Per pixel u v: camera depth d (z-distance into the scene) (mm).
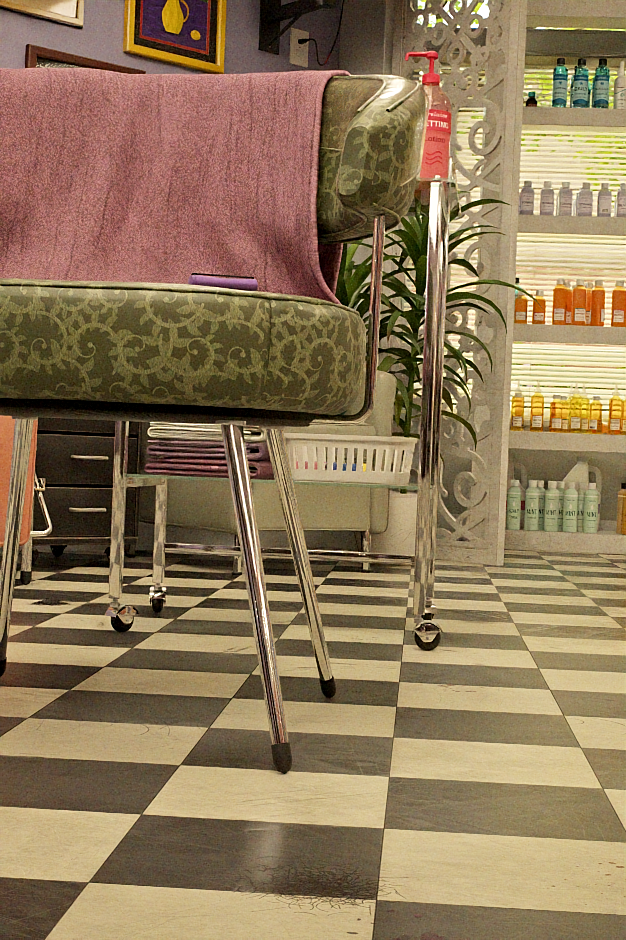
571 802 1613
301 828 1456
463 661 2677
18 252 2169
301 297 1790
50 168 2201
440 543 5250
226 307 1712
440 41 5303
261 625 1724
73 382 1711
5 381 1725
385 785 1658
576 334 5920
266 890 1248
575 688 2415
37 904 1186
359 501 4471
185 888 1245
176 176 2211
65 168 2209
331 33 5599
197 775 1670
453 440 5214
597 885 1302
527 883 1300
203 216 2205
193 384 1711
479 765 1786
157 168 2213
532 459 6453
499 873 1327
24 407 1763
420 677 2466
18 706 2052
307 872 1306
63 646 2662
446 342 5250
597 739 1982
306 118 2133
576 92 5960
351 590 3944
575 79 5966
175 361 1702
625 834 1484
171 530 5191
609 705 2261
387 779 1689
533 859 1378
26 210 2175
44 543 4195
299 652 2708
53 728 1907
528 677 2515
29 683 2248
